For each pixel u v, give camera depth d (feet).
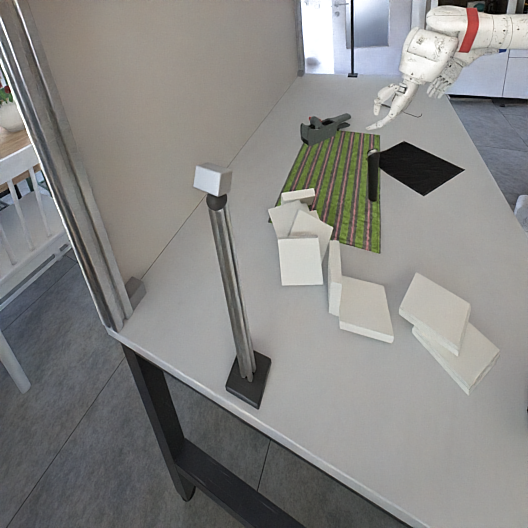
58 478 2.638
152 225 2.189
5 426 3.017
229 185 1.109
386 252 2.063
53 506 2.492
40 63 1.324
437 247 2.055
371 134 3.587
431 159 2.998
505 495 1.074
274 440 1.393
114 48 1.848
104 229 1.653
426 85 4.912
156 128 2.215
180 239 2.388
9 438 2.927
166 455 2.237
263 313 1.771
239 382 1.444
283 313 1.758
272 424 1.318
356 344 1.568
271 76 4.666
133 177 2.009
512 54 7.668
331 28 11.010
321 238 2.044
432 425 1.259
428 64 2.041
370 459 1.190
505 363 1.424
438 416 1.282
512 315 1.612
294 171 3.057
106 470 2.651
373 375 1.439
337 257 1.777
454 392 1.348
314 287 1.886
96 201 1.743
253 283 1.959
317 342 1.597
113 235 1.861
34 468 2.714
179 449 2.269
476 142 6.808
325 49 11.434
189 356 1.604
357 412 1.323
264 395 1.415
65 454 2.776
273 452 2.638
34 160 3.268
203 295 1.921
